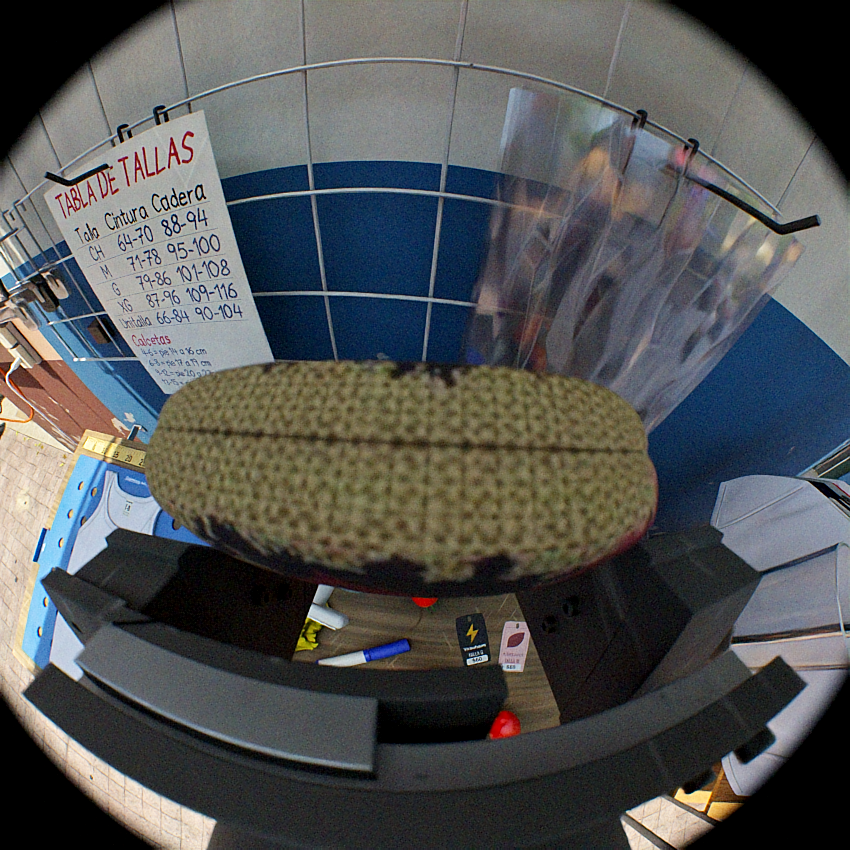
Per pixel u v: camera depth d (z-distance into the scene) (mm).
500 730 235
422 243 245
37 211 128
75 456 409
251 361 279
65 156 97
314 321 331
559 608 76
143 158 97
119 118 95
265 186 193
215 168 120
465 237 236
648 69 76
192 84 97
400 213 221
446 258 256
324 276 252
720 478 586
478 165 178
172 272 183
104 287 179
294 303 309
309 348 369
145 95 89
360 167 185
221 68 93
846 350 171
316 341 358
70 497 356
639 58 72
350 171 188
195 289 201
